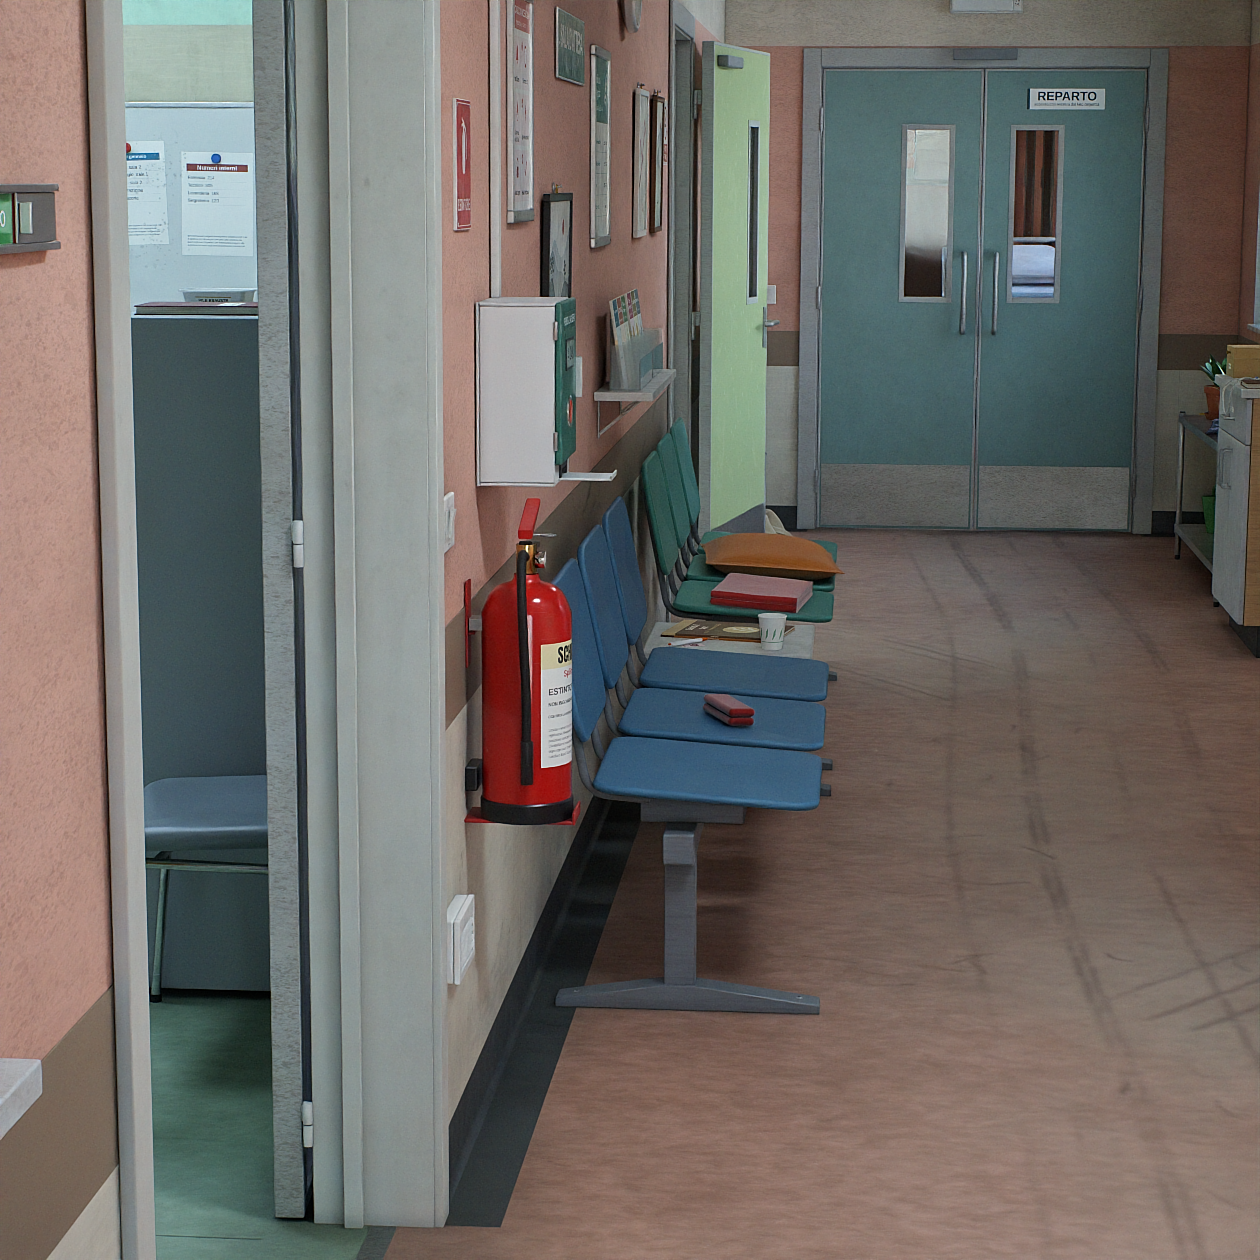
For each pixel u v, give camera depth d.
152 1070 4.783
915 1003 5.189
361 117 3.803
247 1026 5.033
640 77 7.476
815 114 11.885
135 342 4.995
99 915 2.239
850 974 5.376
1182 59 11.724
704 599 7.260
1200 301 11.888
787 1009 5.119
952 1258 3.965
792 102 11.899
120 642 2.225
